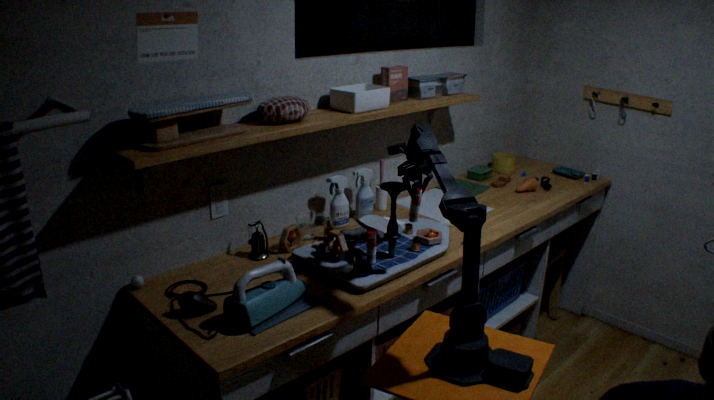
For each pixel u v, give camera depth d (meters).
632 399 0.614
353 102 2.093
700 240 2.689
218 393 1.468
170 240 1.898
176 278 1.870
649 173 2.826
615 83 2.852
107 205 1.705
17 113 1.439
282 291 1.673
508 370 1.466
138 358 1.886
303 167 2.232
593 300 3.234
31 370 1.635
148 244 1.842
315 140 2.240
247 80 1.951
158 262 1.885
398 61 2.451
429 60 2.591
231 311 1.603
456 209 1.452
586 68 2.952
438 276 2.017
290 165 2.184
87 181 1.640
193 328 1.591
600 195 2.970
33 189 1.525
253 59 1.945
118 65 1.616
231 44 1.869
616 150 2.937
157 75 1.714
